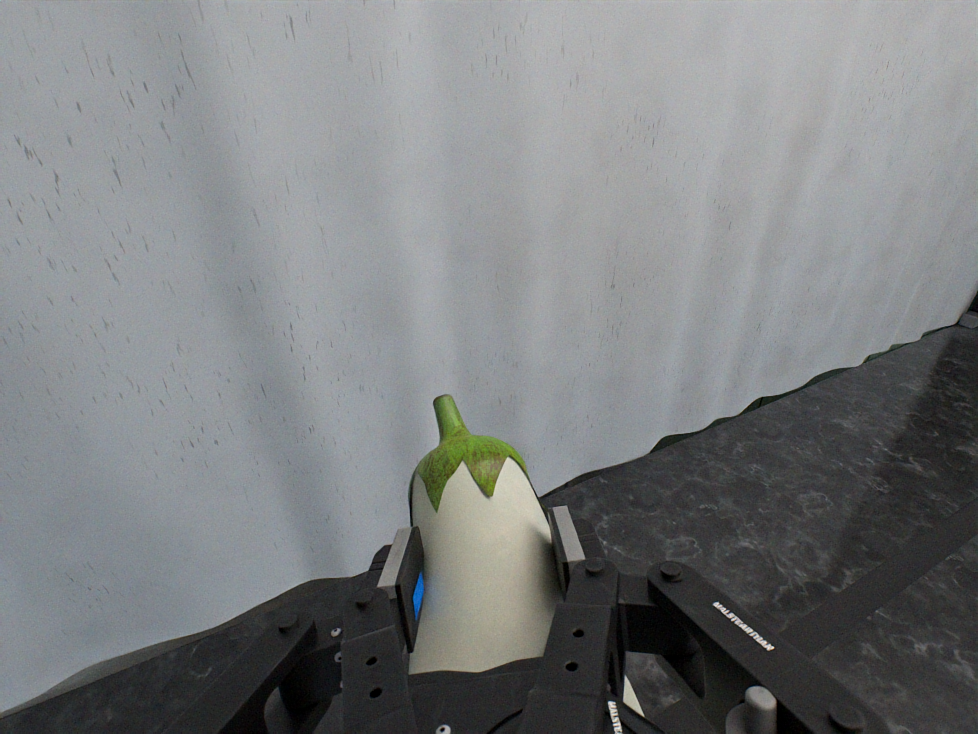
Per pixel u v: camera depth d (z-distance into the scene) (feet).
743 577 1.810
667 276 1.864
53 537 1.279
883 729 0.254
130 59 0.933
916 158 2.363
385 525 1.827
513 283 1.555
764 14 1.552
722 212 1.897
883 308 2.857
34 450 1.154
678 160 1.631
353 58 1.084
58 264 1.009
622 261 1.751
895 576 1.806
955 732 1.376
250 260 1.175
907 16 1.841
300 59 1.046
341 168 1.186
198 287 1.179
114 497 1.284
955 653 1.565
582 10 1.278
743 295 2.189
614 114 1.471
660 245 1.774
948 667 1.528
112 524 1.322
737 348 2.378
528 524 0.581
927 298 3.127
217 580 1.573
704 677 0.352
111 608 1.462
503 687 0.322
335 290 1.319
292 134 1.102
